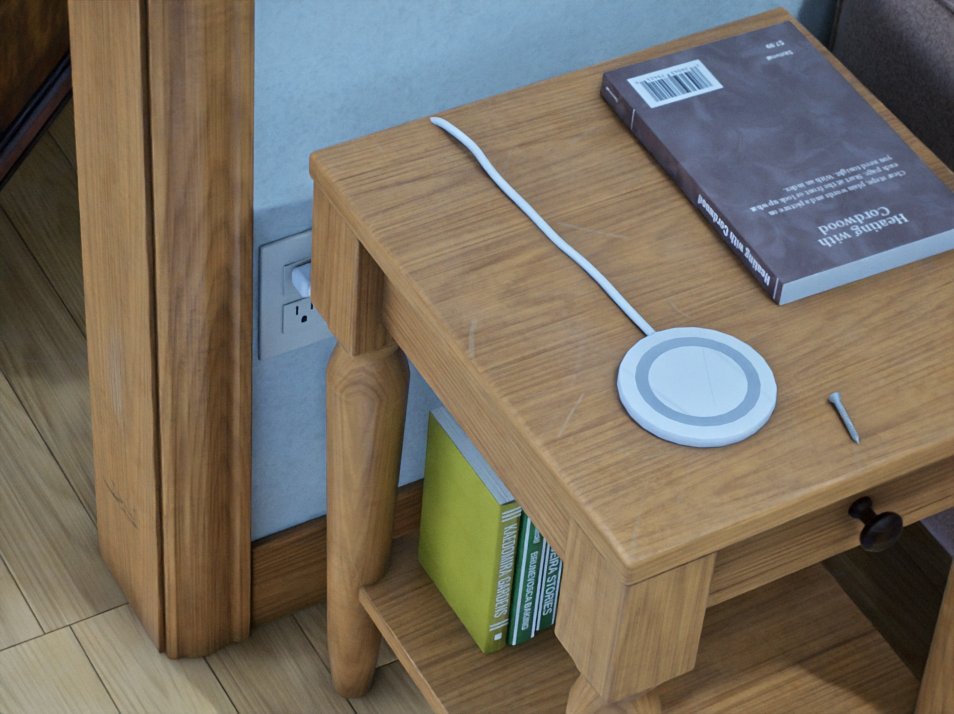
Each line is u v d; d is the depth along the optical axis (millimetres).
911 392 1574
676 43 1805
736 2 1916
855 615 1967
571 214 1670
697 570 1508
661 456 1523
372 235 1647
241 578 2045
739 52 1771
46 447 2239
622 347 1586
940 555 2215
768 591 1978
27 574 2137
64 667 2072
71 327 2346
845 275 1632
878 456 1534
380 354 1780
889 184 1682
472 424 1663
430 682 1896
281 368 1929
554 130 1729
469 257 1635
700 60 1762
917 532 2233
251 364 1881
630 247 1651
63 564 2147
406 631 1928
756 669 1923
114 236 1829
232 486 1969
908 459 1540
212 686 2067
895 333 1610
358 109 1788
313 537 2067
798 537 1583
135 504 2006
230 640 2097
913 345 1603
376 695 2071
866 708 1904
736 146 1700
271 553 2053
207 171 1726
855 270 1634
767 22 1829
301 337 1909
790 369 1582
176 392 1869
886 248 1638
